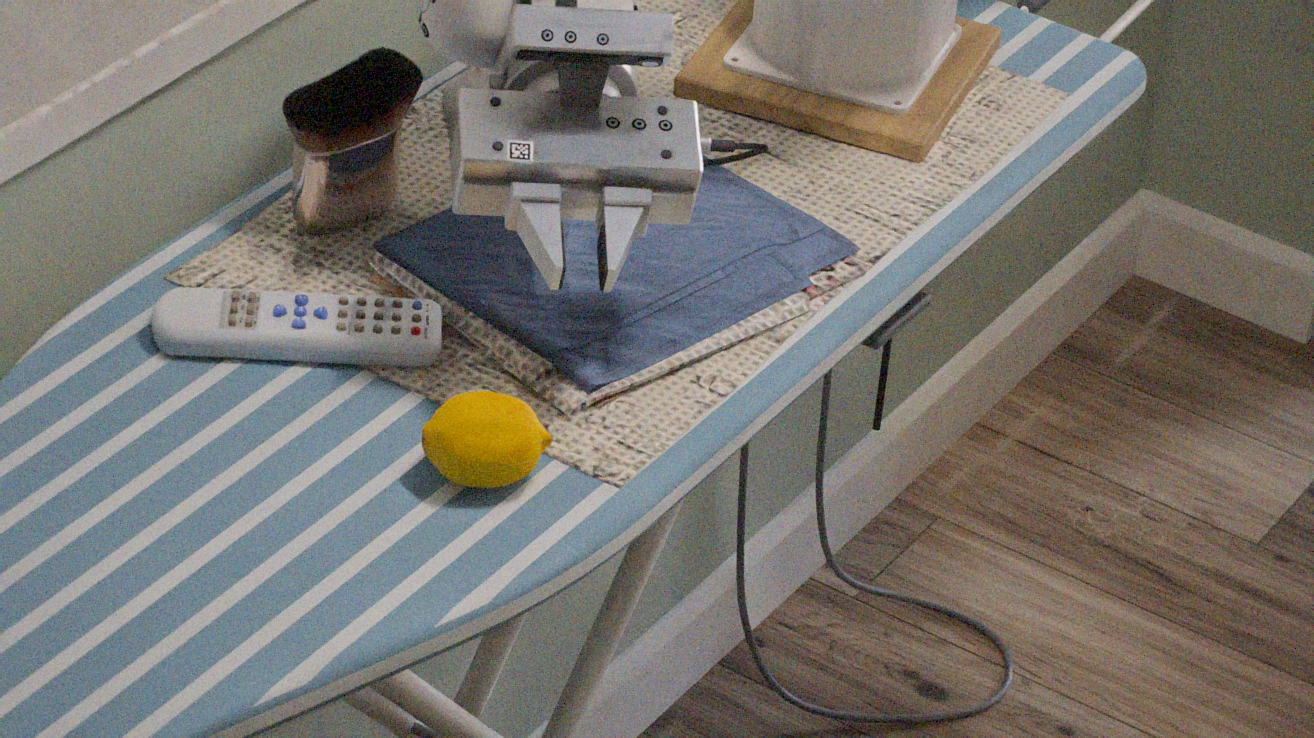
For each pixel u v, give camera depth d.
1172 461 3.601
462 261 2.174
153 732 1.829
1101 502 3.535
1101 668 3.320
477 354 2.128
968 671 3.303
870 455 3.427
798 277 2.203
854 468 3.406
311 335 2.097
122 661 1.874
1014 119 2.401
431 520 1.994
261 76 2.330
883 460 3.455
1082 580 3.429
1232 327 3.811
